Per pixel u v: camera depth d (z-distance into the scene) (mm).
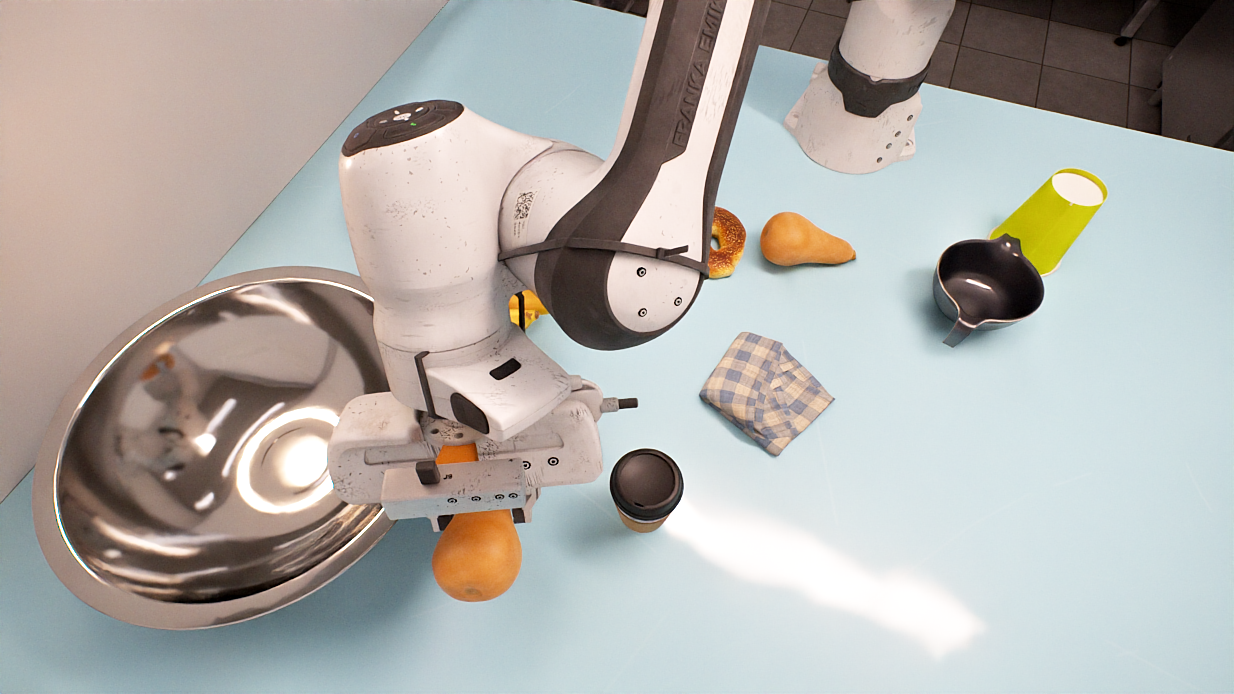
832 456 684
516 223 374
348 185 347
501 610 606
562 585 617
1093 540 642
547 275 338
